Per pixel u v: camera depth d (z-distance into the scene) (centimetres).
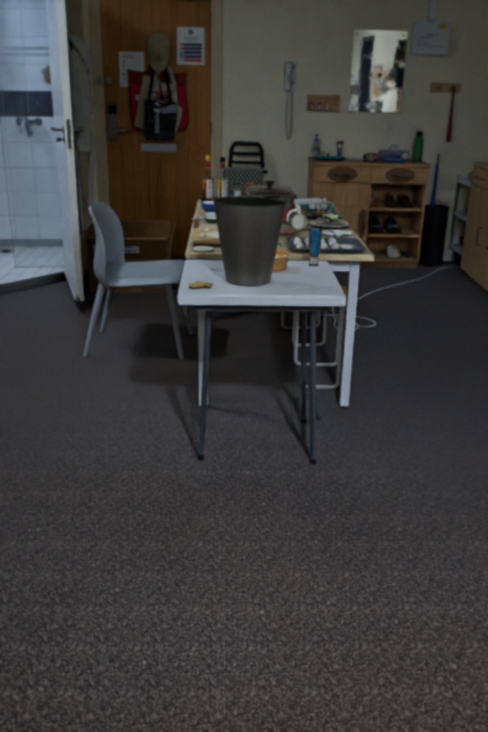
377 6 535.4
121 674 182.3
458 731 167.6
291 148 573.4
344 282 538.4
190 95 556.2
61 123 434.7
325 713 172.1
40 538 235.5
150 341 411.8
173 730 166.7
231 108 560.6
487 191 505.3
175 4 531.4
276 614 204.2
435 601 210.3
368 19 538.7
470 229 540.8
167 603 207.6
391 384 360.1
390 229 570.4
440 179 585.8
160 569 222.0
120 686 178.7
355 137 571.4
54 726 166.9
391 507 256.5
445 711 173.0
